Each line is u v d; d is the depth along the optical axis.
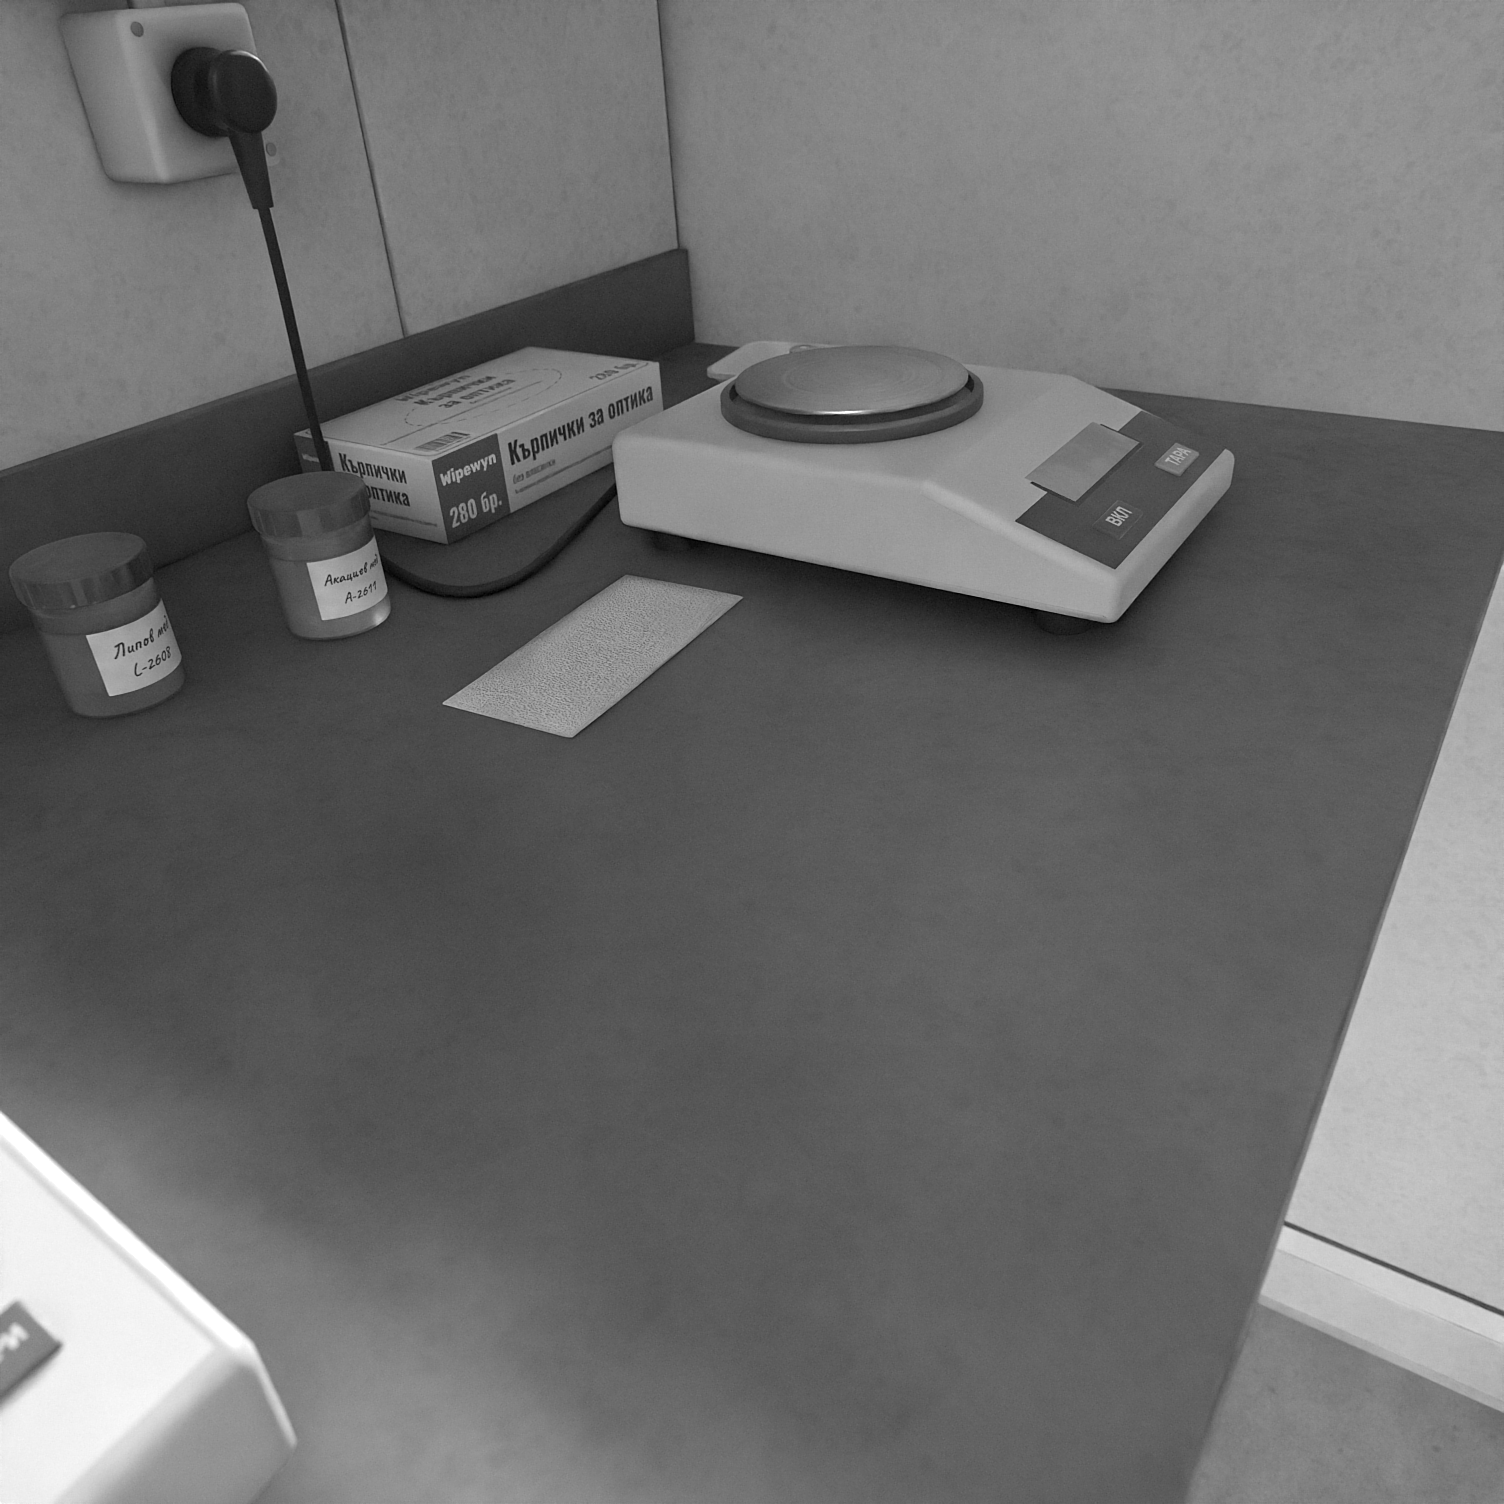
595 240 0.949
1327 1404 1.166
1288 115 0.778
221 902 0.438
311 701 0.559
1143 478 0.616
